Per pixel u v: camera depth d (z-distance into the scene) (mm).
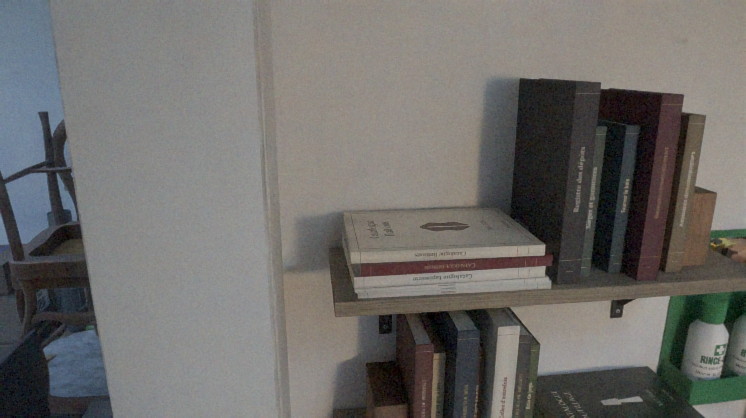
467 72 844
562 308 986
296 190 862
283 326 857
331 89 825
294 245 888
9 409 1145
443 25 819
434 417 818
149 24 434
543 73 860
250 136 470
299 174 856
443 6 812
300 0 784
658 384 968
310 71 814
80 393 1710
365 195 879
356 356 960
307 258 897
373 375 885
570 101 679
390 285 694
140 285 494
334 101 831
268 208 508
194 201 479
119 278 490
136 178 467
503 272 713
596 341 1016
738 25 878
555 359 1016
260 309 516
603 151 714
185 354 519
